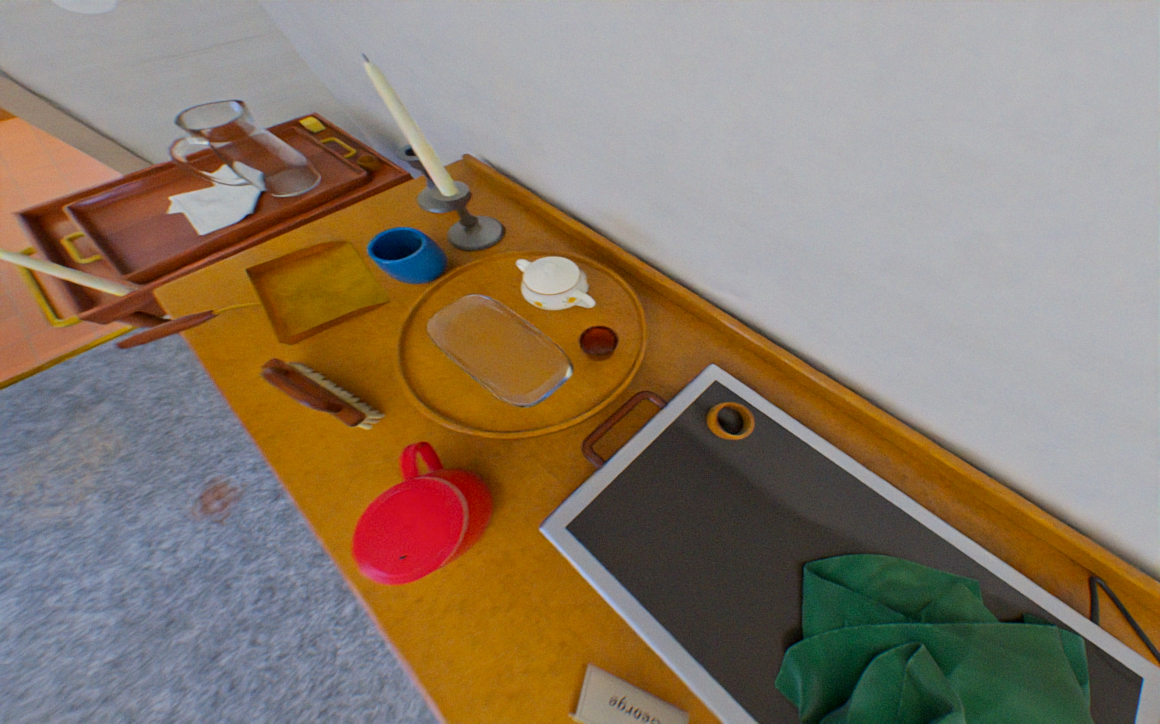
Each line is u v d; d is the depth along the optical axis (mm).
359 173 892
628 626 353
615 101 370
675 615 330
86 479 1061
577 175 536
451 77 560
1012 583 351
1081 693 302
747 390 453
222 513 1024
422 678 329
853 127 244
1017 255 238
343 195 862
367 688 842
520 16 367
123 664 852
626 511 375
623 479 391
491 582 368
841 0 199
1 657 853
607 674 333
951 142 215
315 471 420
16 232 1577
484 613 355
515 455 436
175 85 939
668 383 492
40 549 967
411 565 299
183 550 975
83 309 647
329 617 908
